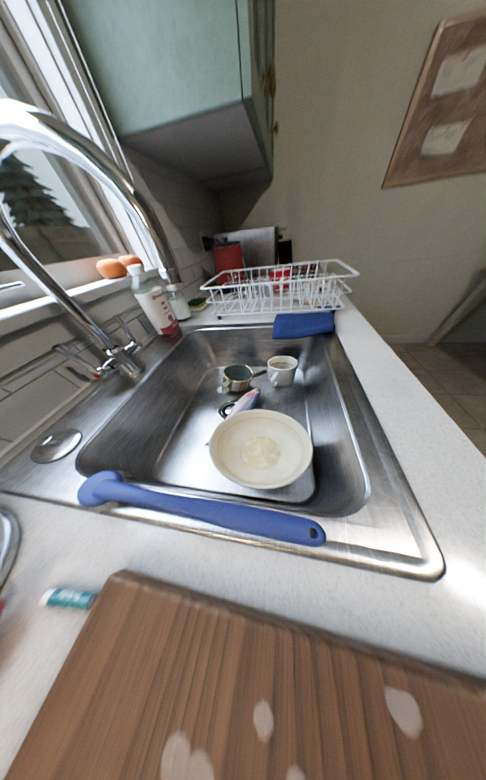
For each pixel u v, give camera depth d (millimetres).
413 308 1524
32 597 157
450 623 124
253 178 935
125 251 549
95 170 153
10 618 149
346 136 895
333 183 1024
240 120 436
